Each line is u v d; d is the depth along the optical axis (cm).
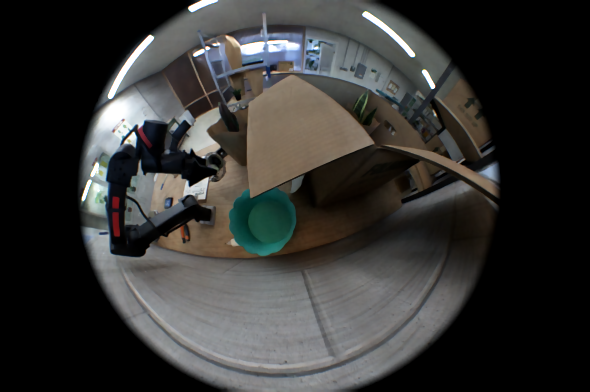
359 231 37.6
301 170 11.8
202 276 13.5
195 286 8.6
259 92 99.4
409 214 21.7
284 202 35.1
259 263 27.1
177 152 13.4
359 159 11.1
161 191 40.9
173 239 31.2
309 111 12.9
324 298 7.8
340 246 28.0
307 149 11.9
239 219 31.1
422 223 10.5
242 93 108.1
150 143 6.2
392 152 8.7
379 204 39.1
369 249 16.9
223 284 12.3
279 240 34.9
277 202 39.6
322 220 37.5
